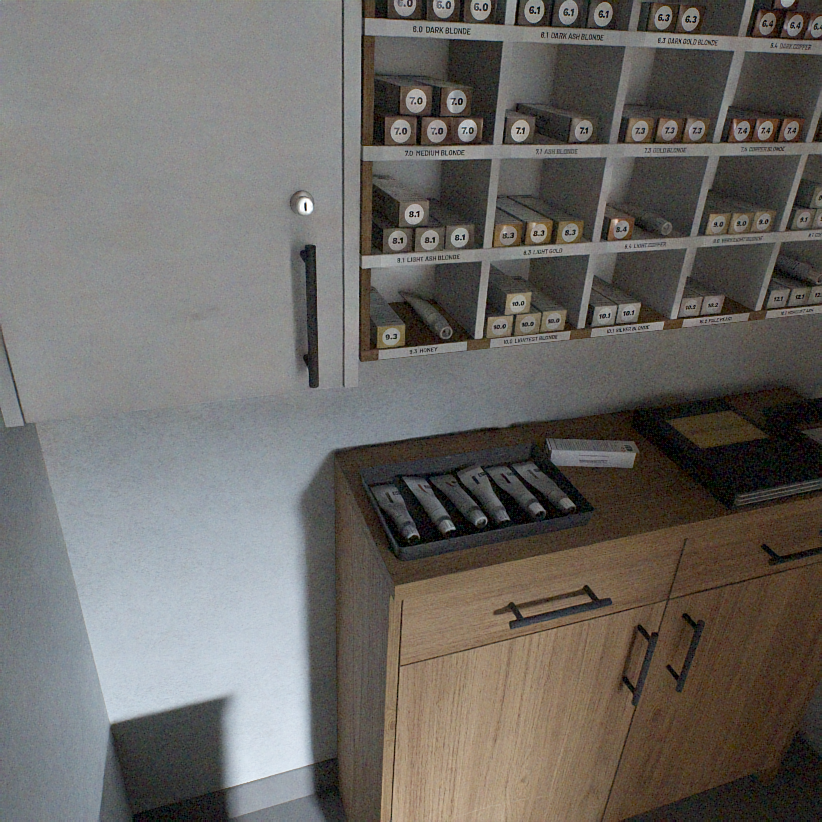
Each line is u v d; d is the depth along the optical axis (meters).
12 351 0.740
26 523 0.878
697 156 0.989
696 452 1.196
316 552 1.297
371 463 1.179
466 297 0.992
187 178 0.716
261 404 1.115
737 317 1.126
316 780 1.607
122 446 1.071
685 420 1.291
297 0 0.673
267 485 1.191
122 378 0.792
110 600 1.197
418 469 1.146
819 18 0.926
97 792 1.112
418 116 0.822
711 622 1.265
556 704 1.226
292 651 1.397
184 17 0.650
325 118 0.732
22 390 0.762
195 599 1.256
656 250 1.095
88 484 1.082
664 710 1.360
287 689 1.445
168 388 0.816
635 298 1.159
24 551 0.850
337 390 1.148
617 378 1.338
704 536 1.136
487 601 1.035
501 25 0.793
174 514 1.158
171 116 0.685
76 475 1.068
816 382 1.536
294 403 1.133
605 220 0.976
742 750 1.558
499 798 1.312
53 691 0.904
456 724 1.156
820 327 1.457
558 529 1.039
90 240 0.714
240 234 0.760
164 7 0.641
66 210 0.693
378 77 0.878
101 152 0.680
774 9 0.905
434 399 1.221
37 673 0.835
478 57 0.866
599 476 1.176
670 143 0.939
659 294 1.101
